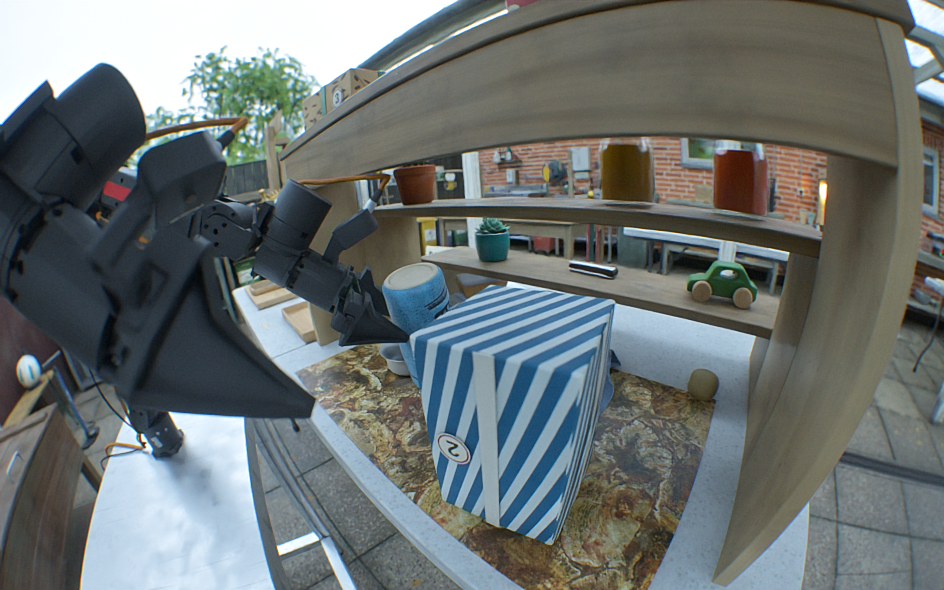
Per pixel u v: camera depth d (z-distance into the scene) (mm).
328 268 345
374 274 739
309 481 1120
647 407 402
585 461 257
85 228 66
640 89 128
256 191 3128
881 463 499
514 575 215
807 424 128
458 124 220
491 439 211
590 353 178
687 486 266
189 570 173
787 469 133
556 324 218
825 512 525
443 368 213
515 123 187
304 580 700
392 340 373
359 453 376
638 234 1873
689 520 229
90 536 138
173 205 118
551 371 169
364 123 304
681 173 3264
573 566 215
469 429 222
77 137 55
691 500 250
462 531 265
